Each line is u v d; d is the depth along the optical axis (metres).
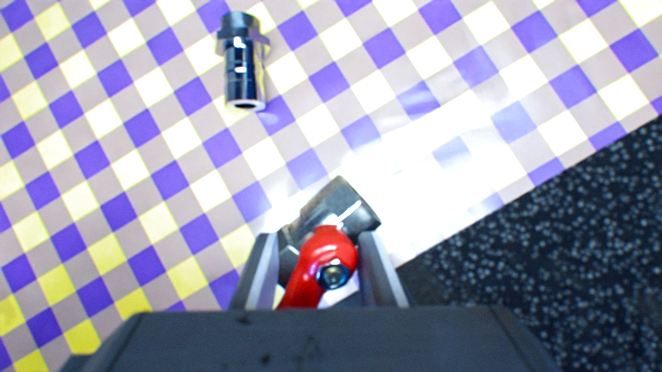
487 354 0.066
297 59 0.309
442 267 1.061
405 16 0.302
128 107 0.322
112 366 0.063
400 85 0.299
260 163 0.306
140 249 0.312
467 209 0.287
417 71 0.298
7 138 0.331
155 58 0.322
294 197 0.301
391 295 0.098
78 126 0.325
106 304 0.311
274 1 0.315
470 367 0.064
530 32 0.291
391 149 0.296
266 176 0.305
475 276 1.050
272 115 0.308
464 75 0.294
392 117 0.298
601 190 1.032
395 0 0.304
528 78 0.289
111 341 0.070
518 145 0.286
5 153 0.331
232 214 0.306
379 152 0.297
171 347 0.067
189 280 0.305
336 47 0.306
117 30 0.328
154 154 0.316
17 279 0.321
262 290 0.103
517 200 1.053
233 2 0.318
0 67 0.337
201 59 0.318
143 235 0.312
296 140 0.304
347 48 0.305
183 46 0.320
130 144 0.319
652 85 0.280
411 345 0.068
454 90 0.294
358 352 0.066
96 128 0.323
